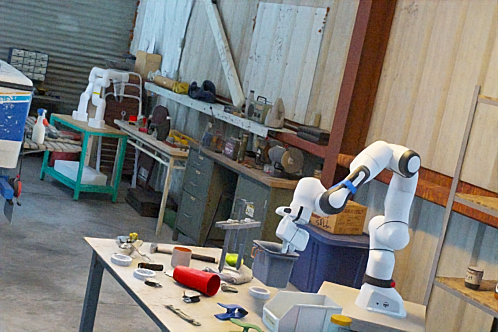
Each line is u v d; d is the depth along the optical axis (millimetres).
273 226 6327
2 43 10303
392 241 3625
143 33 10603
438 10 5604
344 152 6187
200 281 3386
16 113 6265
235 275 3661
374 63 6132
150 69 9849
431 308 5325
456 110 5339
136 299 3354
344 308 3677
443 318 5217
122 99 9054
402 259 5637
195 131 8842
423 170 5545
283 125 7230
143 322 5468
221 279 3643
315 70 6899
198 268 3764
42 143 6630
